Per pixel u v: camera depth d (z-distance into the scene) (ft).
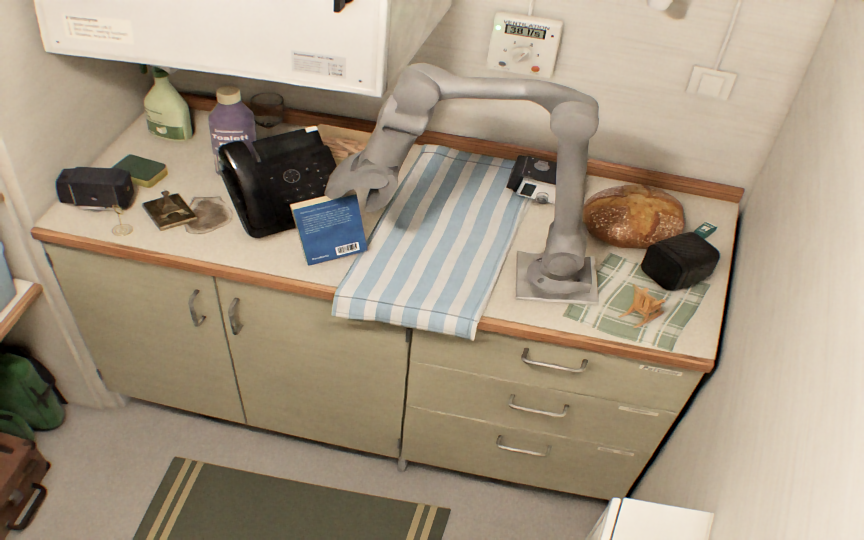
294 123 6.918
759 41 5.458
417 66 4.685
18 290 6.463
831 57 4.836
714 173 6.456
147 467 7.780
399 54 4.962
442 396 6.599
